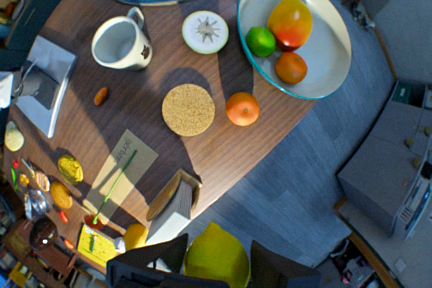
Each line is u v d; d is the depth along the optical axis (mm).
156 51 270
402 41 519
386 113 981
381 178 785
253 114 273
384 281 660
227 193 1249
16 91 153
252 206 1309
